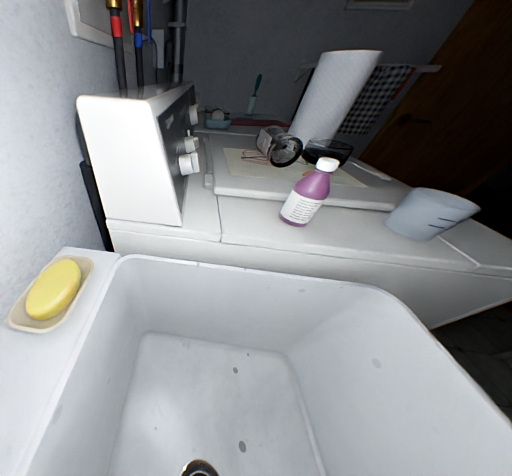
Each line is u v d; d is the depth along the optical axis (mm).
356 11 964
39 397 171
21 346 202
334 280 285
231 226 295
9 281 233
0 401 168
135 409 378
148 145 208
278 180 393
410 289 302
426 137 1151
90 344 223
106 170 237
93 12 316
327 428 333
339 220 319
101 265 291
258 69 1165
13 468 140
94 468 260
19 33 209
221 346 472
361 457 275
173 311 405
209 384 413
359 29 1002
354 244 273
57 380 182
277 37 1064
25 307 226
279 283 298
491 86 973
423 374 225
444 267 261
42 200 270
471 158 1214
